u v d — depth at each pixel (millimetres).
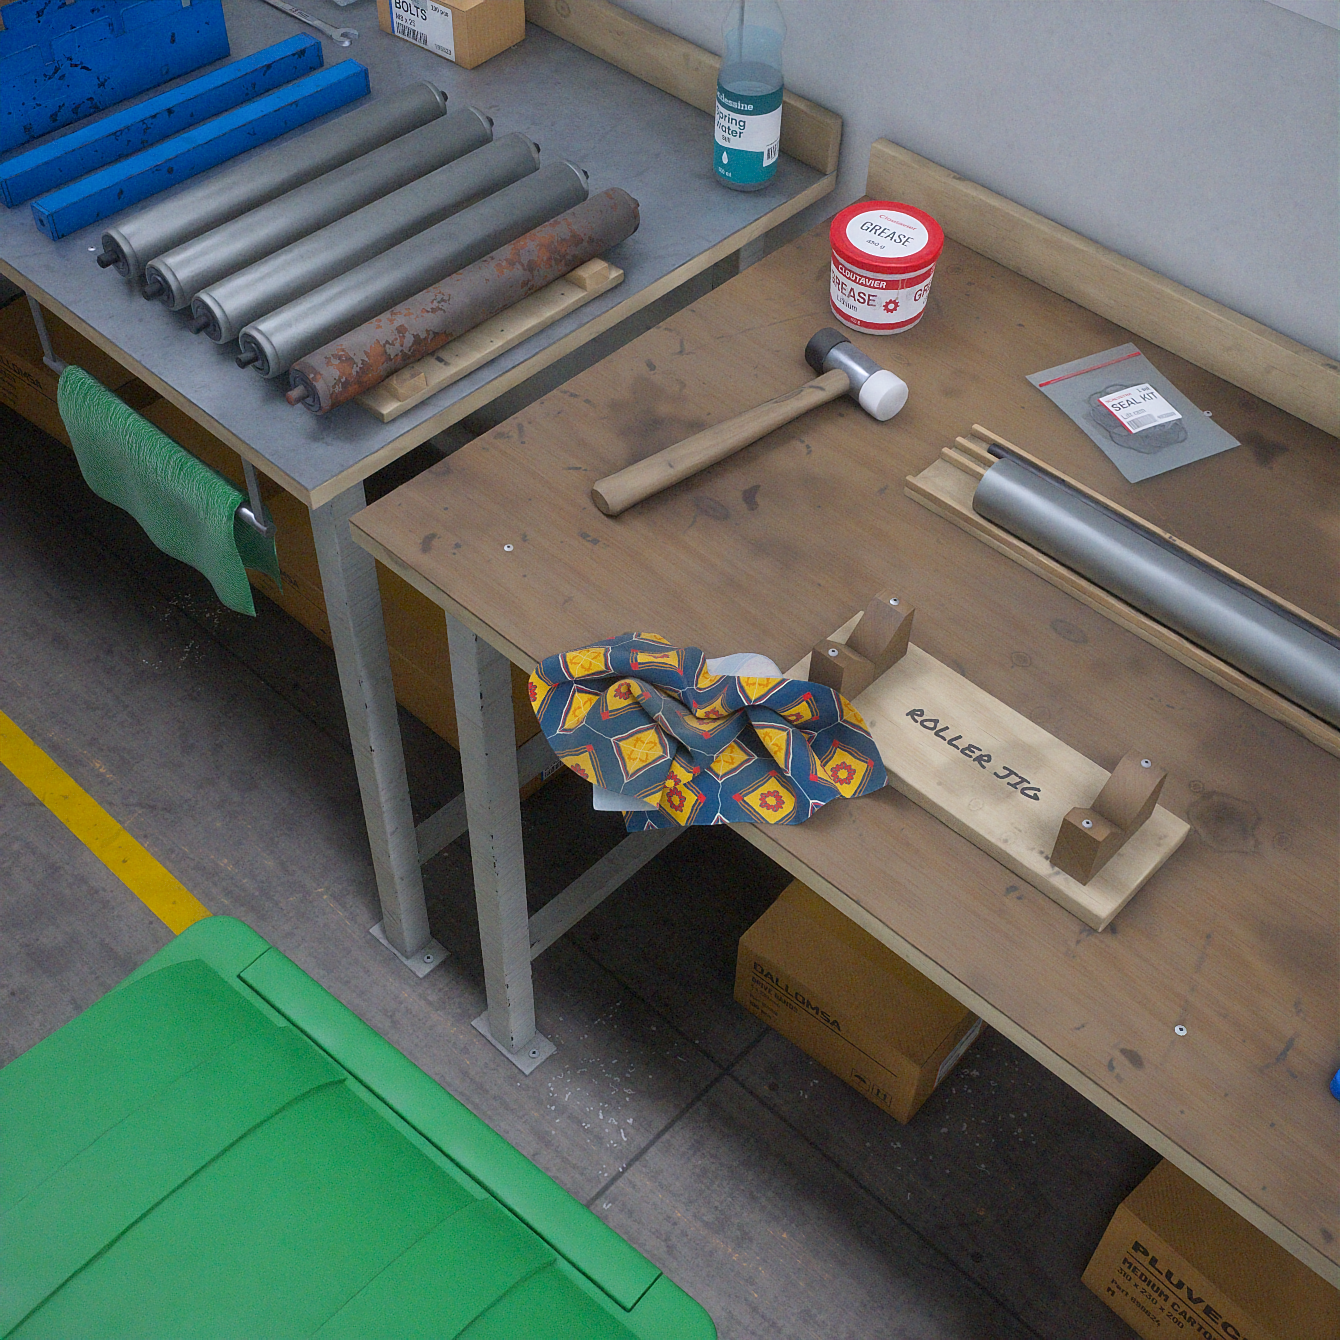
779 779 1235
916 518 1427
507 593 1356
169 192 1717
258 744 2344
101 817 2254
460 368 1526
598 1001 2090
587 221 1602
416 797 2291
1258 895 1182
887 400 1489
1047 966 1139
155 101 1775
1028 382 1552
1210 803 1234
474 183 1653
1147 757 1172
